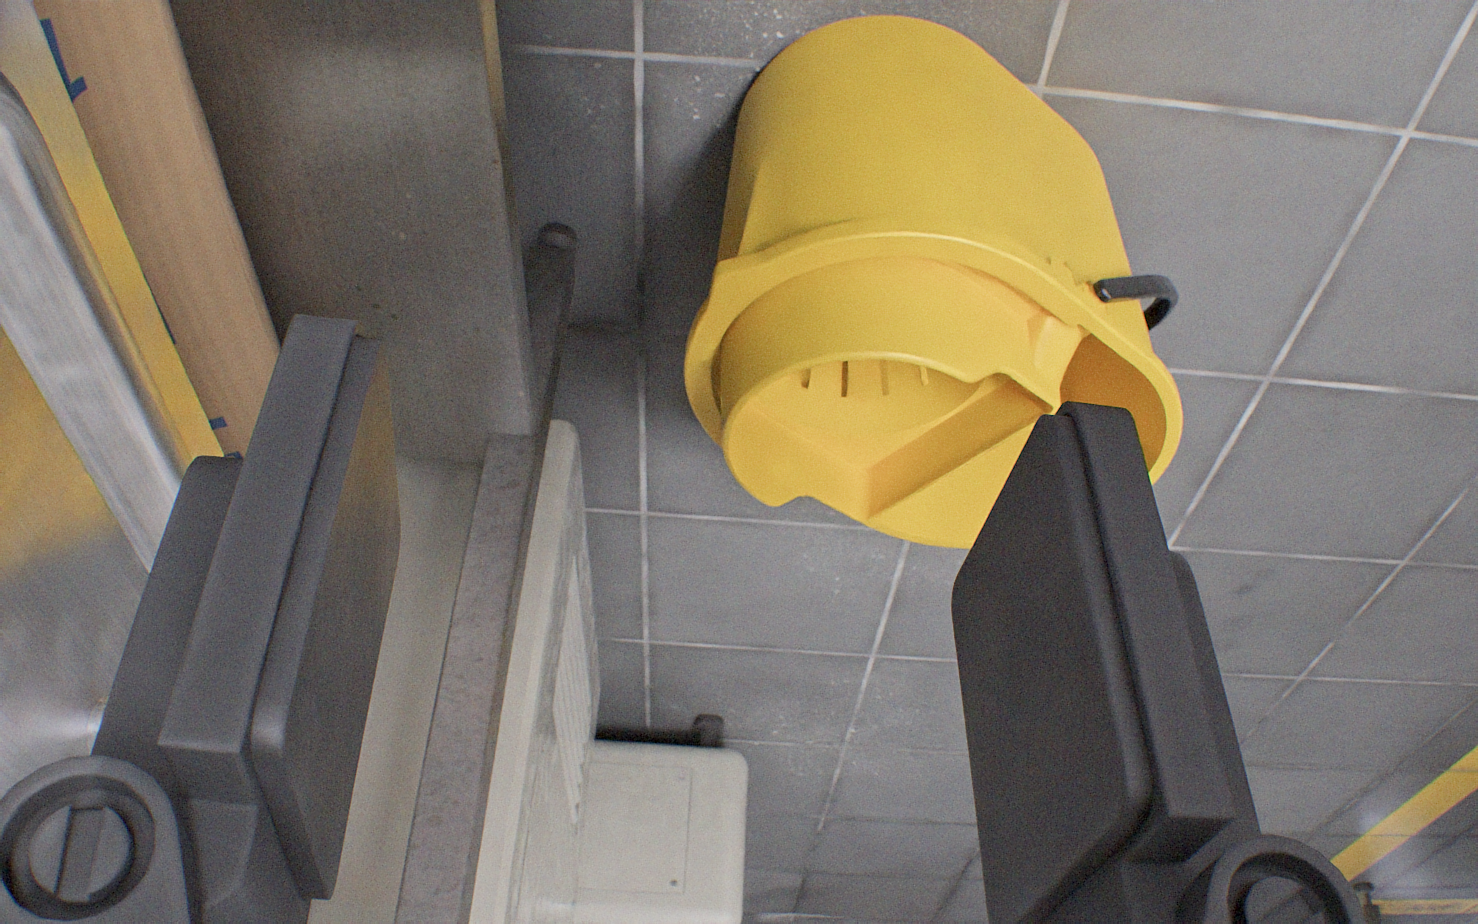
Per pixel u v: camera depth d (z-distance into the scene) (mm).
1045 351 744
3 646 178
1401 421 1202
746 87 915
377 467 101
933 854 2264
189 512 91
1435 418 1195
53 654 193
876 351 675
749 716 1799
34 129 105
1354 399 1177
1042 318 746
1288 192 972
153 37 549
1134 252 1035
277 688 76
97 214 198
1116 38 865
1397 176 951
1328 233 1005
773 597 1520
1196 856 87
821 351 681
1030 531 106
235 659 75
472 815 728
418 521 1045
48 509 190
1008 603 110
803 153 775
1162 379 781
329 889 95
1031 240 749
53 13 500
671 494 1349
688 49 889
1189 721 85
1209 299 1076
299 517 83
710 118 940
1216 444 1244
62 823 70
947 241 689
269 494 84
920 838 2195
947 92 801
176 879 68
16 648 182
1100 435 102
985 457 982
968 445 804
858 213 718
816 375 866
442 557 1026
